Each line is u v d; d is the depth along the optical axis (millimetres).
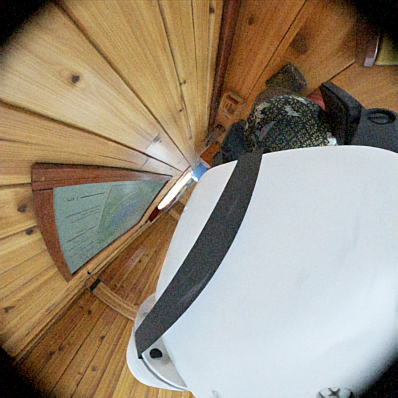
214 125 678
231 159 78
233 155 78
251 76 139
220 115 506
